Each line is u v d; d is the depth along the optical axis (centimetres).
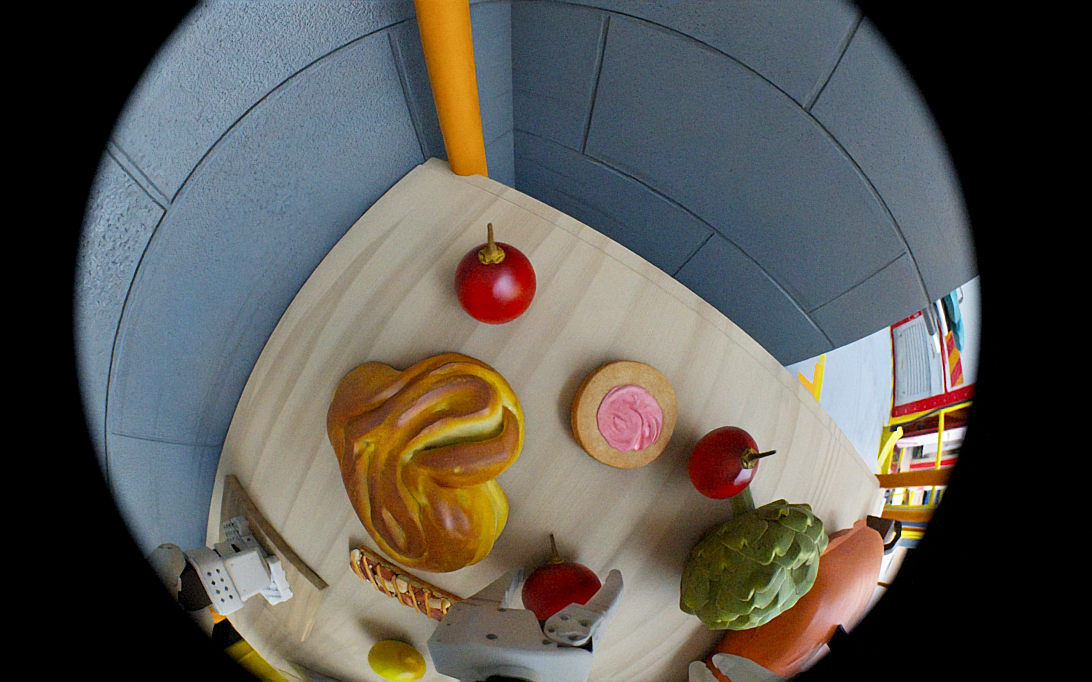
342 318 19.7
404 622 10.0
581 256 21.9
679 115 21.3
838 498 11.2
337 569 11.5
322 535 12.7
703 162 24.3
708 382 18.2
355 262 21.6
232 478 12.1
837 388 63.0
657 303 20.5
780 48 6.6
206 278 10.1
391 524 10.6
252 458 14.2
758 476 14.9
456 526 10.8
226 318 13.4
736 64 11.6
